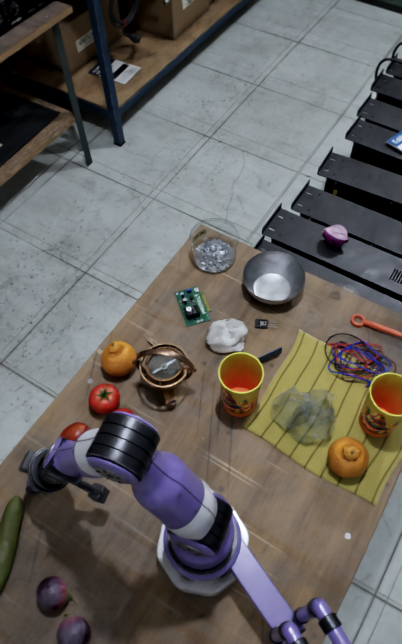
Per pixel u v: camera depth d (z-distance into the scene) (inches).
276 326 45.72
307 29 130.65
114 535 36.75
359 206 72.29
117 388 42.76
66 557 35.99
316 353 44.18
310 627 33.46
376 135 80.17
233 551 32.40
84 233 95.30
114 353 41.31
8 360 81.52
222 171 103.52
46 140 92.31
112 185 101.81
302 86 117.88
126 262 91.58
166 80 119.72
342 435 40.37
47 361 81.33
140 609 34.21
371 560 65.52
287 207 98.10
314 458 39.42
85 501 38.03
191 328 45.72
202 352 44.43
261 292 47.61
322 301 47.07
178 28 113.26
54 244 93.98
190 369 39.74
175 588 34.89
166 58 110.21
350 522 36.99
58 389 78.76
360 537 36.43
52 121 95.09
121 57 110.66
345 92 116.53
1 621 33.76
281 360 43.93
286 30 130.44
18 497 37.03
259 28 131.05
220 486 38.47
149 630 33.52
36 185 102.06
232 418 41.24
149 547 36.30
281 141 108.02
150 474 23.36
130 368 42.16
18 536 36.35
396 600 62.91
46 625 33.67
